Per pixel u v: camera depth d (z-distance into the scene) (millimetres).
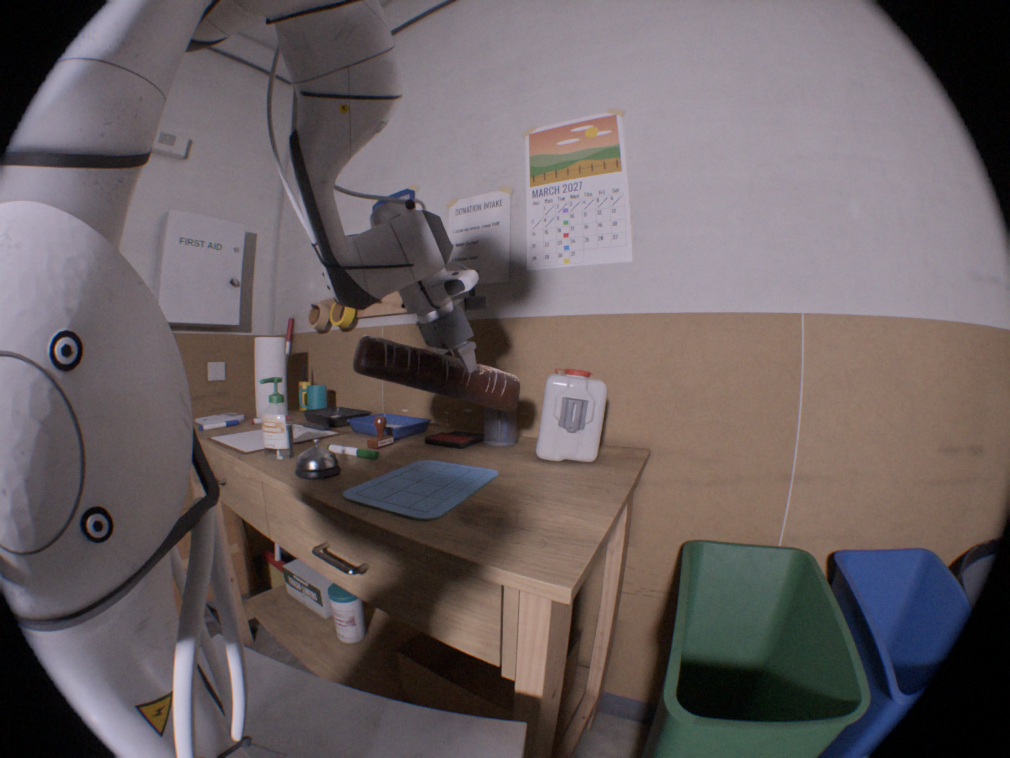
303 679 295
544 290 945
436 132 1111
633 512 842
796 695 379
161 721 70
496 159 999
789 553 615
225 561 86
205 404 1379
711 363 745
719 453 739
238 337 1513
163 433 59
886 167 477
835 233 578
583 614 909
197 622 65
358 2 213
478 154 1030
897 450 516
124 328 50
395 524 438
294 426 1012
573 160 879
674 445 792
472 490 561
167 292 1102
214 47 1103
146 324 58
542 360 955
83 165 75
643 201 801
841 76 485
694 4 649
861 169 518
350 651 925
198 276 1209
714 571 697
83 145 70
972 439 382
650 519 820
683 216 756
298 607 1102
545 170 921
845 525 577
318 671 817
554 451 720
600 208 853
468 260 1057
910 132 406
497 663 384
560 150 895
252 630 1123
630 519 822
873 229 525
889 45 331
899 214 480
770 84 599
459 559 367
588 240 874
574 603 923
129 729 51
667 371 796
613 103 812
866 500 553
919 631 312
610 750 711
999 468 293
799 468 643
